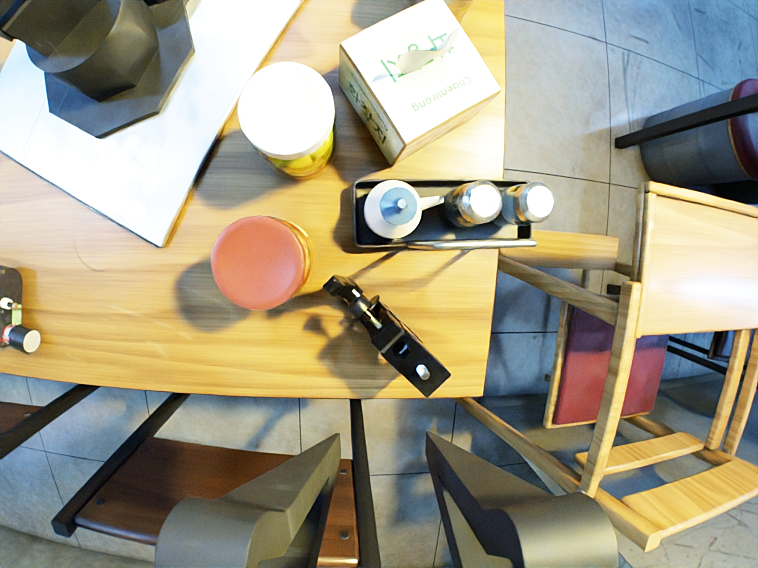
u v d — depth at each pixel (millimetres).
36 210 335
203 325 378
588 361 614
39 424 383
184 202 352
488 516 63
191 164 339
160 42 304
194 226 359
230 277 266
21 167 324
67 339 364
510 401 1175
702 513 347
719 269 411
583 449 845
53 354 365
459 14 301
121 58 267
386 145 331
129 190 336
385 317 328
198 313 375
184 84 323
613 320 450
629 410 647
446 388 416
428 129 282
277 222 261
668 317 413
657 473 695
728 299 422
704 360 818
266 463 439
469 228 382
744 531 444
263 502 72
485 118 367
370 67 269
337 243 376
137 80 306
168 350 378
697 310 417
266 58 336
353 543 323
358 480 424
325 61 342
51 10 196
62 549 1157
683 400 1079
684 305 413
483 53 354
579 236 832
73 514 274
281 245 265
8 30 178
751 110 579
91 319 364
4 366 360
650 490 419
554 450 853
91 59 242
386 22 263
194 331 378
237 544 51
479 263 394
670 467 709
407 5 321
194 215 357
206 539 51
